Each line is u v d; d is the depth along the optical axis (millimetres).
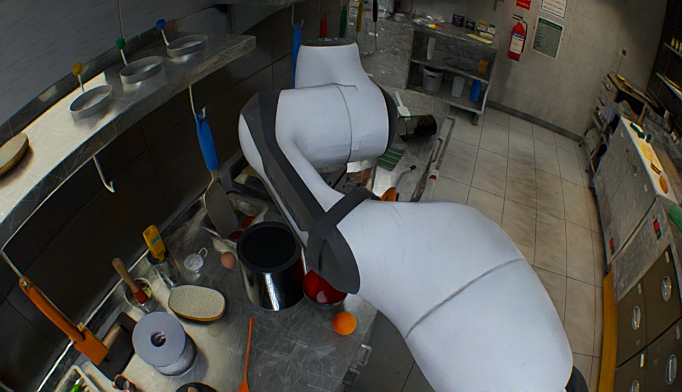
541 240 2154
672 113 1779
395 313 226
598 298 1721
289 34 1241
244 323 794
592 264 1955
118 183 725
